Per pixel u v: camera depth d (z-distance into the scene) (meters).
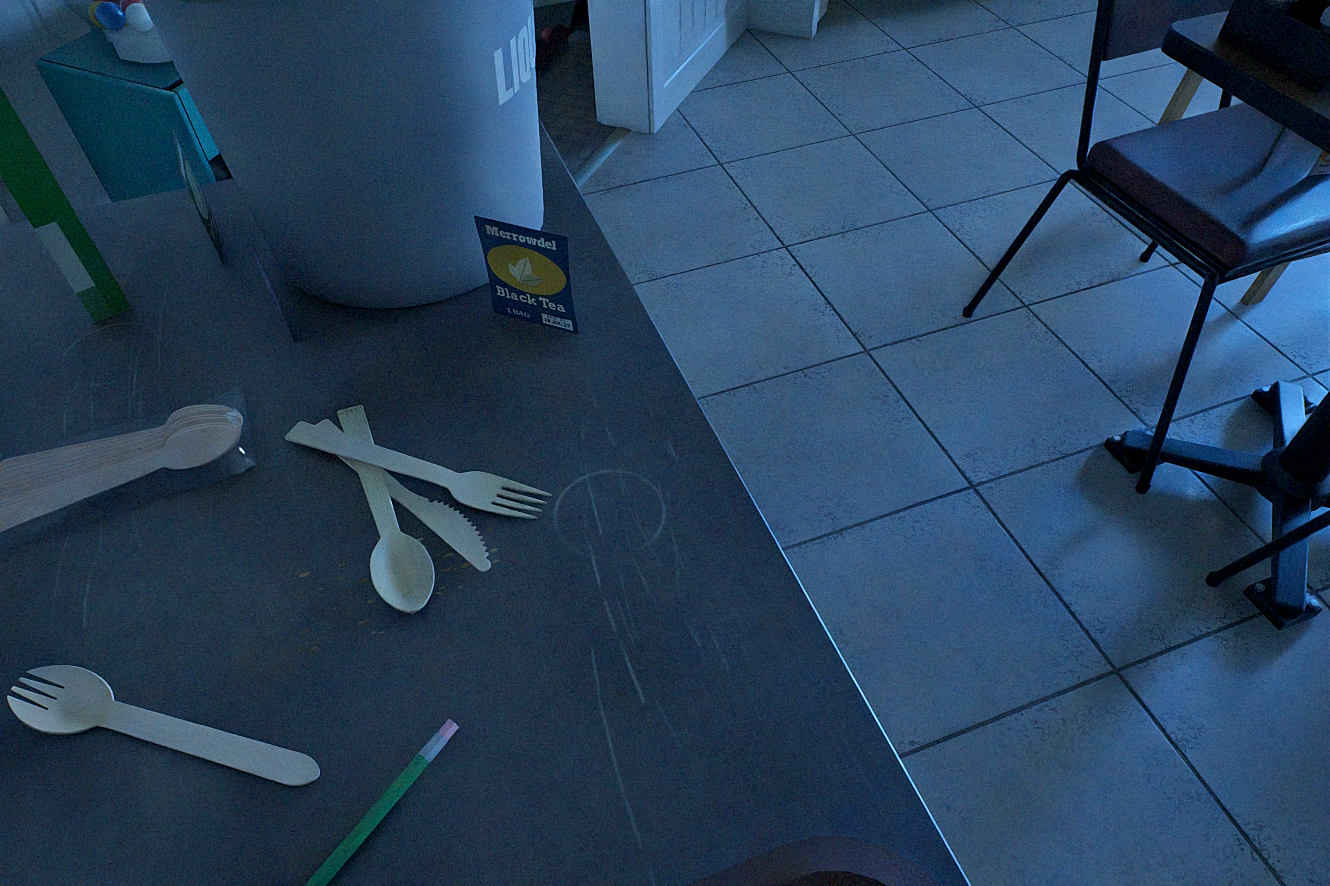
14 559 0.491
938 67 2.744
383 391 0.572
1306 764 1.305
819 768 0.405
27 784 0.408
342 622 0.460
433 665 0.443
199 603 0.470
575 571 0.478
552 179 0.731
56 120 1.010
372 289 0.609
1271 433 1.730
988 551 1.563
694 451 0.532
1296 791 1.280
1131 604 1.487
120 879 0.380
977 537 1.583
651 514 0.502
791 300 2.024
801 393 1.828
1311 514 1.601
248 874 0.380
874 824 0.388
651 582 0.472
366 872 0.380
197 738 0.416
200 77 0.509
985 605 1.492
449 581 0.475
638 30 2.309
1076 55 2.776
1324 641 1.435
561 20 3.019
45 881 0.380
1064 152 2.409
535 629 0.455
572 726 0.421
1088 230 2.175
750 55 2.822
